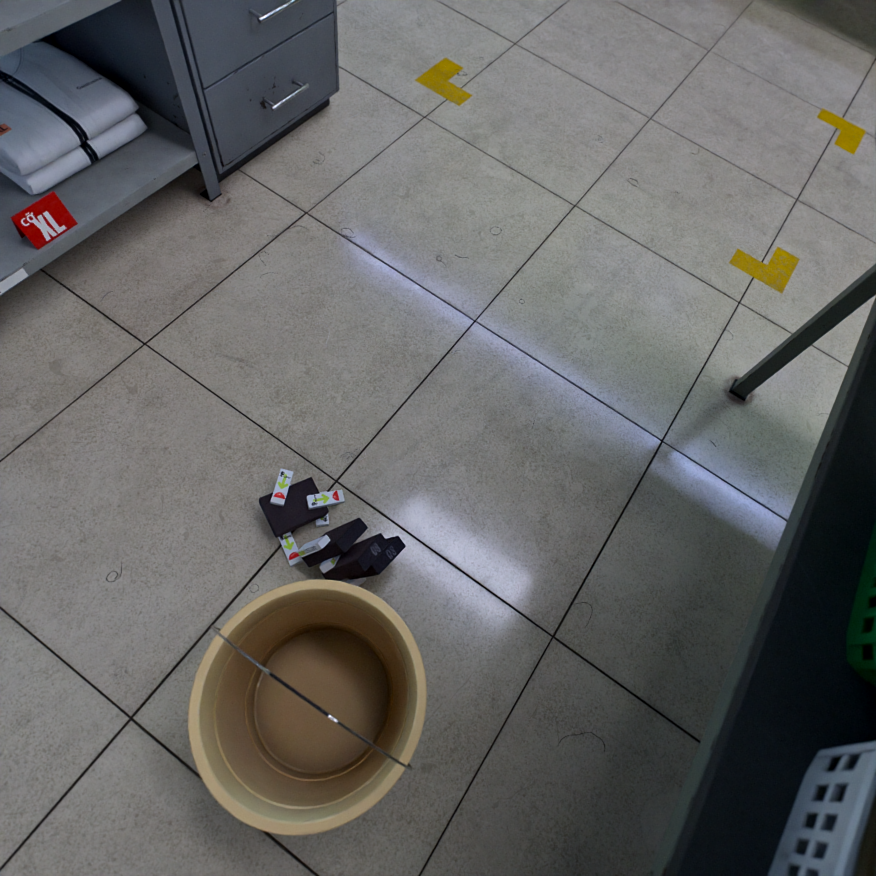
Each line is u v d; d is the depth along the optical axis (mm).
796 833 506
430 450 1173
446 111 1642
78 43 1282
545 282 1414
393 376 1236
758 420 1325
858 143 1866
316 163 1479
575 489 1181
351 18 1768
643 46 1934
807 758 552
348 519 1086
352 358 1241
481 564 1085
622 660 1046
